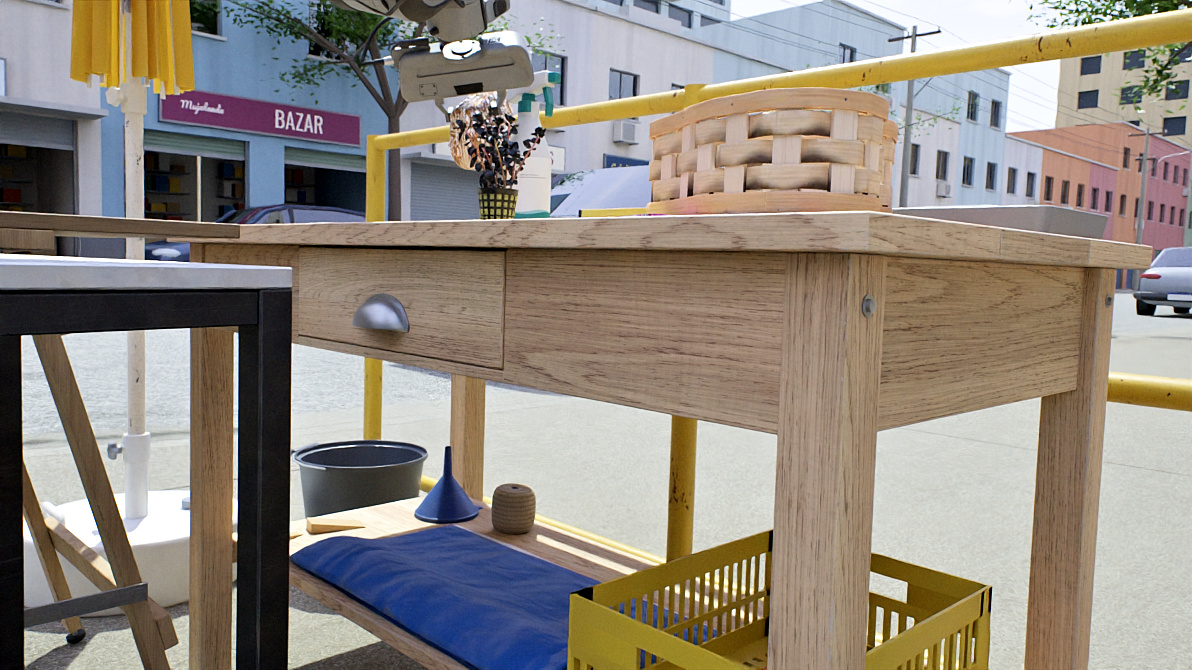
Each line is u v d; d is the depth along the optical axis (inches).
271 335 25.33
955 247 24.60
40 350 40.29
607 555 55.37
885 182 30.74
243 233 46.93
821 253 23.30
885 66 50.57
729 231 24.20
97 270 21.28
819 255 23.33
